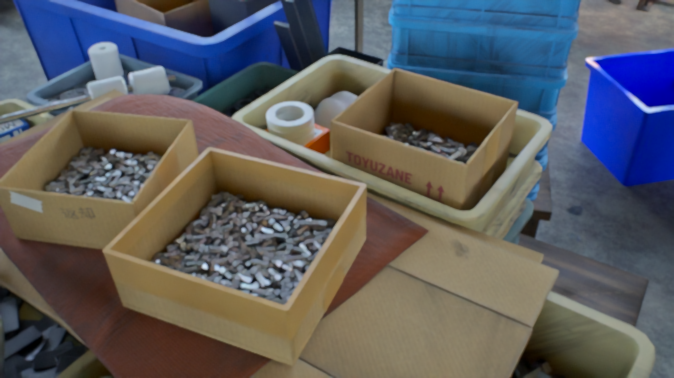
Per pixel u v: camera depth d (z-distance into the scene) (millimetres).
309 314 610
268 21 1511
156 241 692
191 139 818
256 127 1017
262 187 756
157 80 1348
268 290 645
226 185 780
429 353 618
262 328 582
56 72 1861
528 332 637
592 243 1989
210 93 1359
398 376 597
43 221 725
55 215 714
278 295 645
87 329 643
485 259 721
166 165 751
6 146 909
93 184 802
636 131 2070
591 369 717
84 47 1691
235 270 679
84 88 1427
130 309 664
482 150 814
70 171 818
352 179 858
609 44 3129
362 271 701
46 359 779
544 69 1239
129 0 1660
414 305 667
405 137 991
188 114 971
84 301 674
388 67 1314
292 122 960
